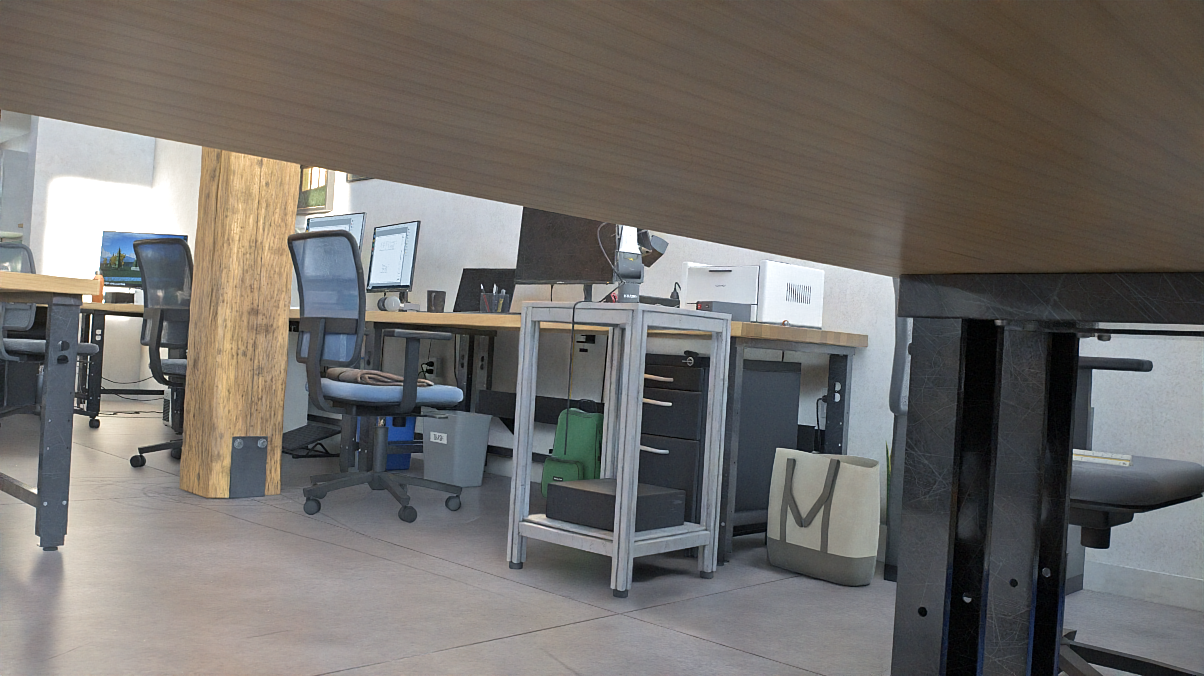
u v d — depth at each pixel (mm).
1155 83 226
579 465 4047
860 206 433
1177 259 542
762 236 560
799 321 3457
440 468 4531
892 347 3586
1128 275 618
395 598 2507
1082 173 332
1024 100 249
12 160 9466
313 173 6355
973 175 348
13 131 9915
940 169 342
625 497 2649
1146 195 363
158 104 312
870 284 3658
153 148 8261
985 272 680
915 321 720
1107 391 3072
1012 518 823
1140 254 531
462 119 311
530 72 252
